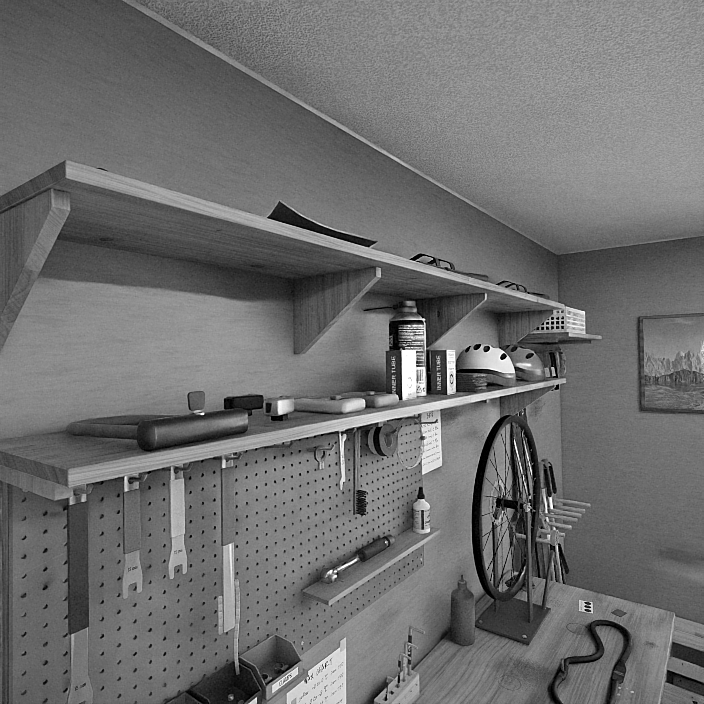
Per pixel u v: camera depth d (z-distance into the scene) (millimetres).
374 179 1386
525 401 2066
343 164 1272
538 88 1103
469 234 1910
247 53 959
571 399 2897
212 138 942
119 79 798
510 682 1406
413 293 1406
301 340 1092
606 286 2786
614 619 1728
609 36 926
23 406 679
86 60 757
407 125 1269
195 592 861
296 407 917
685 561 2563
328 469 1157
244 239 731
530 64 1011
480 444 1955
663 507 2621
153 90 846
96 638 725
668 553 2608
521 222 2228
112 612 744
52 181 493
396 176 1482
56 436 671
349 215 1288
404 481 1432
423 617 1559
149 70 840
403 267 985
